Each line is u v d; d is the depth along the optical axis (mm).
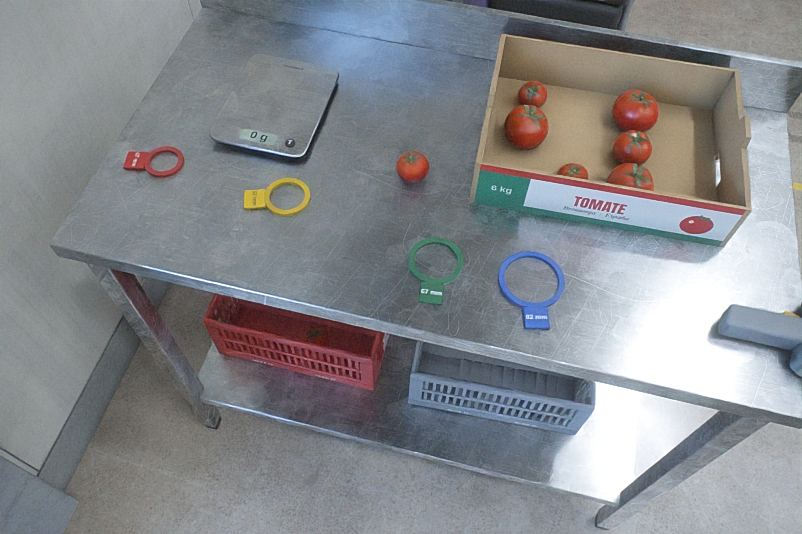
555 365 927
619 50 1161
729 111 1090
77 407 1651
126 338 1817
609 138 1137
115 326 1758
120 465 1717
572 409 1435
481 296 971
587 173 1047
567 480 1501
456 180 1087
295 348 1658
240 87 1168
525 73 1195
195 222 1032
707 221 984
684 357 925
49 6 1265
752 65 1122
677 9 2762
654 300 973
